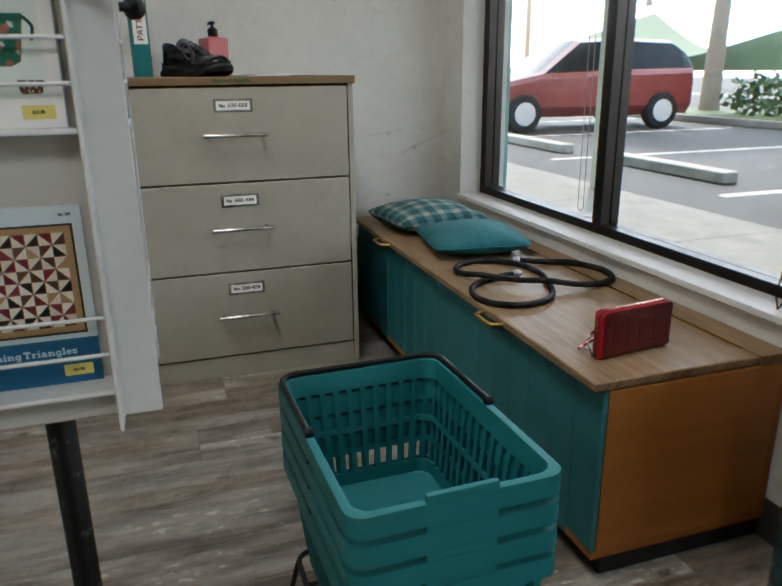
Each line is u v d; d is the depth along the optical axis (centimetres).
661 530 149.1
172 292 230.7
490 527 89.5
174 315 233.1
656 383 137.2
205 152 221.5
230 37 270.2
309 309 247.7
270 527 164.4
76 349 83.9
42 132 72.5
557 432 151.7
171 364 238.2
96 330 84.0
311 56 281.8
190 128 218.0
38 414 85.5
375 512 83.6
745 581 145.6
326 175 235.9
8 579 148.4
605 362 141.7
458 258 220.6
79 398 81.5
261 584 146.2
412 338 237.4
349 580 85.8
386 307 262.0
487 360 182.0
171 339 235.1
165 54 232.4
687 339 153.2
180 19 262.9
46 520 167.9
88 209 80.7
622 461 139.8
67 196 79.6
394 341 257.2
